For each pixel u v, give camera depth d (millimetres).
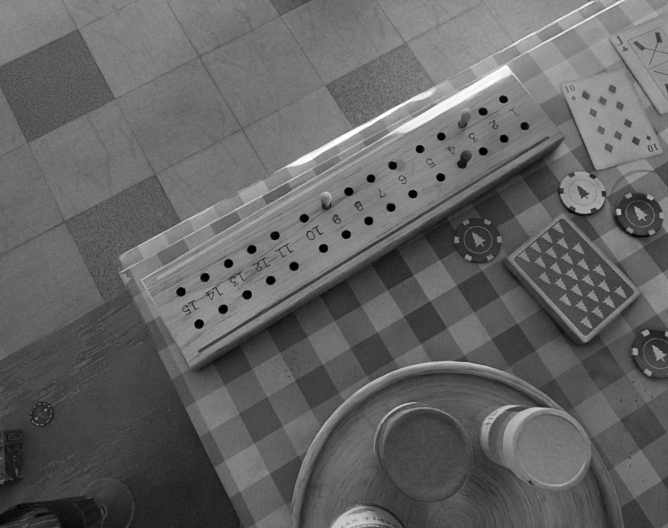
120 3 1408
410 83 1335
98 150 1305
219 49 1368
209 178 1282
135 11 1401
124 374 734
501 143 462
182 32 1383
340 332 448
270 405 435
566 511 385
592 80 501
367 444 399
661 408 429
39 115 1331
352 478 393
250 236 445
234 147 1301
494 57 537
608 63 506
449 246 465
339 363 442
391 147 462
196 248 443
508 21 1373
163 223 1256
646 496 413
